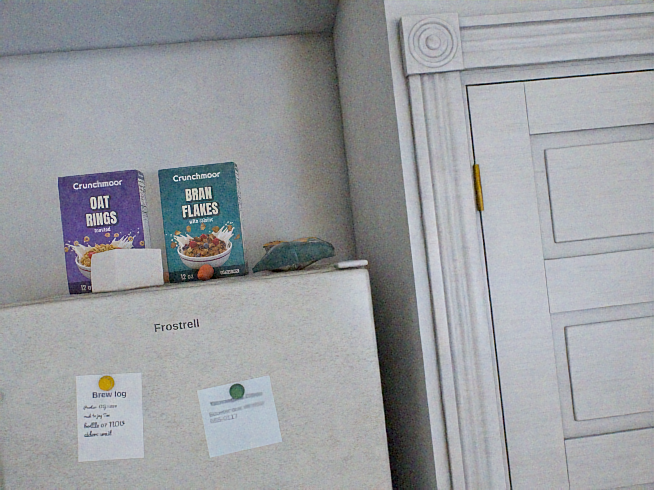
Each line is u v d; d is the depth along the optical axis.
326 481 1.078
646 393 1.106
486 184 1.086
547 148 1.109
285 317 1.079
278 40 1.854
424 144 1.058
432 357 1.069
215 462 1.062
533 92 1.098
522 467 1.078
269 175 1.842
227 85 1.838
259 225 1.835
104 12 1.562
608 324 1.104
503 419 1.082
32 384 1.040
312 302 1.084
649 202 1.116
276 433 1.072
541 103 1.099
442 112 1.065
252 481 1.067
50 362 1.043
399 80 1.076
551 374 1.087
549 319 1.089
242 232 1.370
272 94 1.849
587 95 1.106
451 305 1.056
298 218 1.846
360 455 1.084
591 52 1.088
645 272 1.107
